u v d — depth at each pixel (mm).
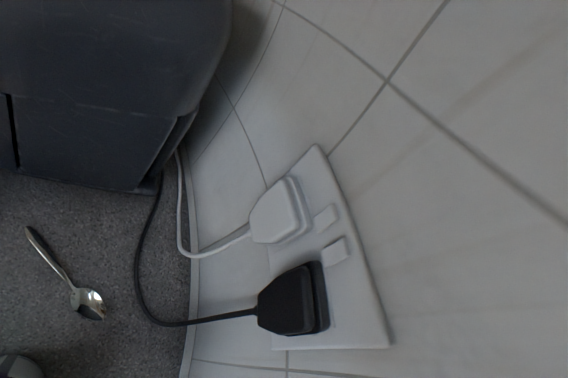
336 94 75
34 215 299
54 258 247
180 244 242
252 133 190
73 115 222
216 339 122
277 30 148
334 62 75
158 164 283
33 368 131
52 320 199
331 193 66
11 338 183
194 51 144
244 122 209
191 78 162
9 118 248
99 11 144
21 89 212
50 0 147
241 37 222
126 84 180
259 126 179
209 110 305
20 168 321
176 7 128
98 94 195
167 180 332
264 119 171
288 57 134
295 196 95
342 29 61
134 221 286
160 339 168
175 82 166
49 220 293
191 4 124
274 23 151
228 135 241
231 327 114
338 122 73
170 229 272
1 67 199
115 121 214
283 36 139
